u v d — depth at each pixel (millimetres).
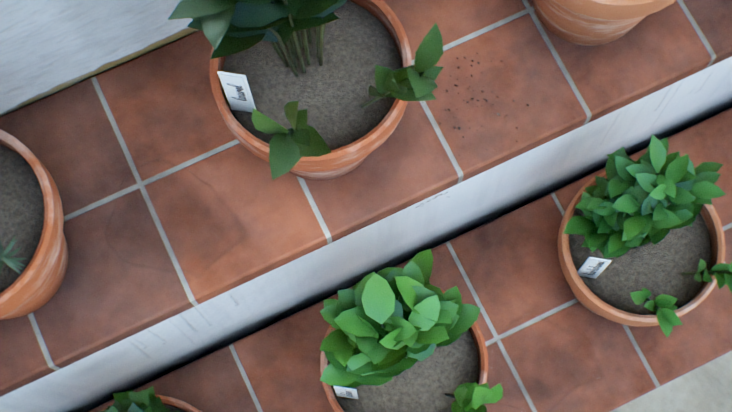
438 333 1025
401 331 1003
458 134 1074
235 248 1044
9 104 1074
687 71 1096
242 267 1039
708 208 1167
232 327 1263
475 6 1111
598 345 1279
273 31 849
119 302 1030
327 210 1054
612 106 1087
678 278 1170
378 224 1134
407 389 1138
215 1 793
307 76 952
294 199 1057
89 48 1046
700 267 1129
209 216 1052
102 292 1033
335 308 1050
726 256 1307
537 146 1096
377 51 960
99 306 1029
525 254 1308
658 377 1269
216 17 812
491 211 1332
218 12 816
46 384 1111
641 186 1068
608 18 972
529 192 1332
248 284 1115
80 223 1051
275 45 906
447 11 1109
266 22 819
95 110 1082
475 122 1077
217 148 1071
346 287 1351
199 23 826
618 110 1158
